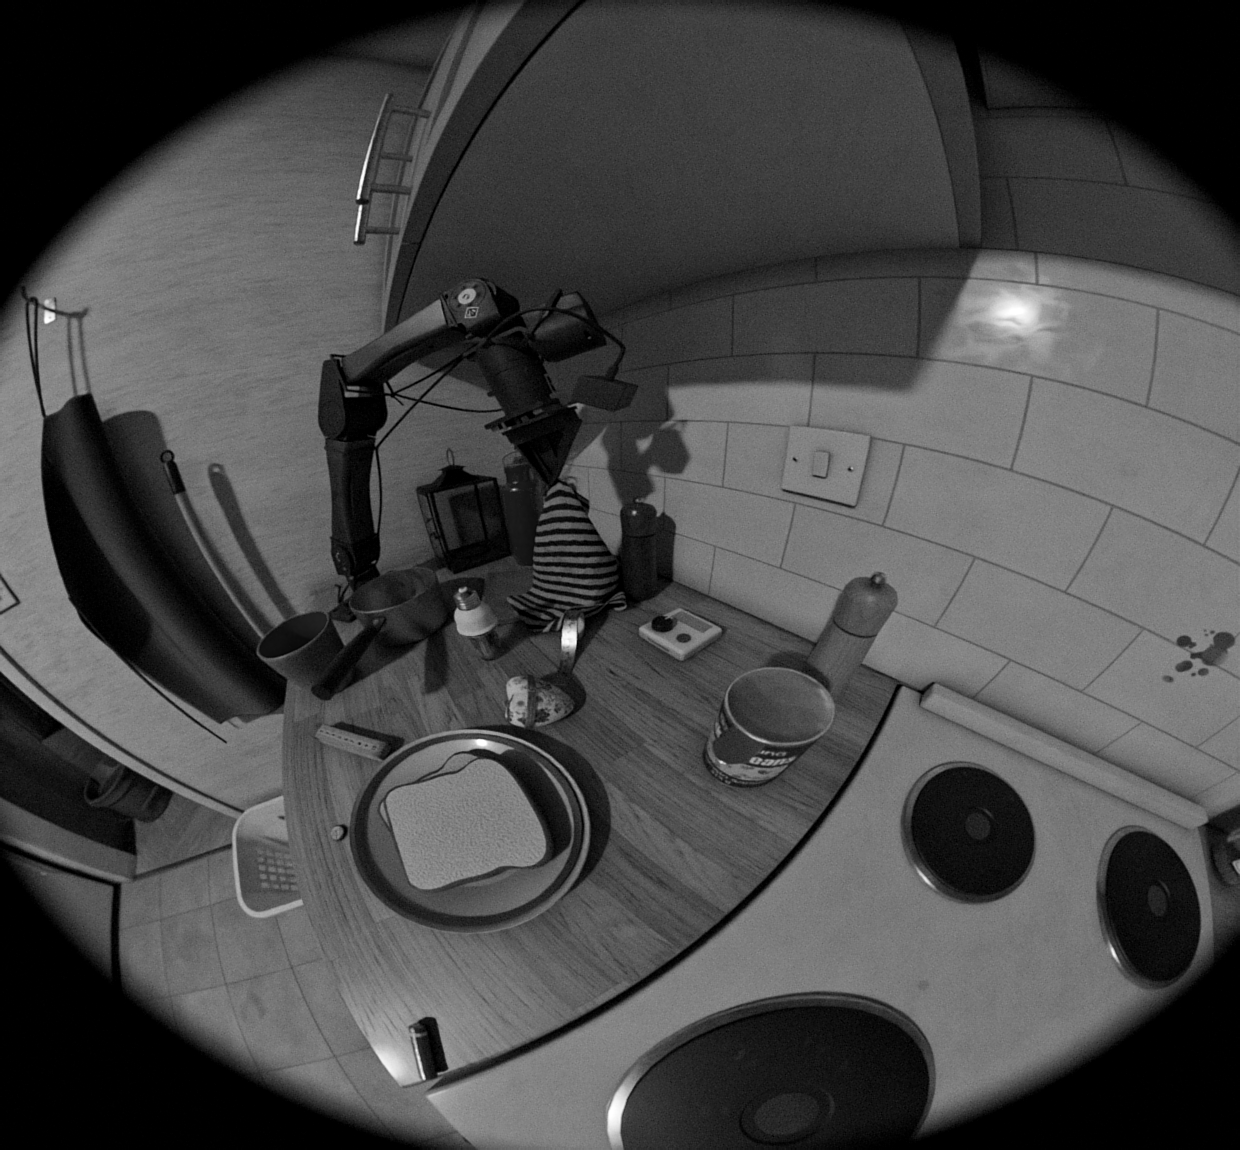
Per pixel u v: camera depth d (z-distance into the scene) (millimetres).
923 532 243
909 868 115
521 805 169
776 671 211
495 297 185
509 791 178
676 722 282
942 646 261
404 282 163
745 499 379
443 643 372
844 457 262
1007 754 182
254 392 226
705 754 230
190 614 229
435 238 107
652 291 284
